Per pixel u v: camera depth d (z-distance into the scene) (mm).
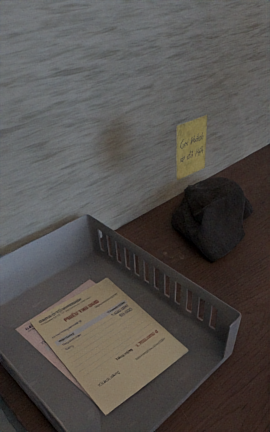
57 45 443
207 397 429
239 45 676
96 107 521
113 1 467
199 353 468
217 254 595
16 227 518
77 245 578
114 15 477
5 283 514
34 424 406
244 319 514
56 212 555
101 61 493
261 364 462
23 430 749
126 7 483
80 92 492
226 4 606
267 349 478
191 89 639
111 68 509
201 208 642
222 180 668
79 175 554
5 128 444
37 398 349
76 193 566
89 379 436
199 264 595
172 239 642
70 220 582
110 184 607
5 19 392
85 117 515
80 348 468
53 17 425
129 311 513
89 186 578
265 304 534
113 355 461
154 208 710
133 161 620
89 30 462
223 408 420
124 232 655
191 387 423
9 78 421
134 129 589
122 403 419
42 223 547
